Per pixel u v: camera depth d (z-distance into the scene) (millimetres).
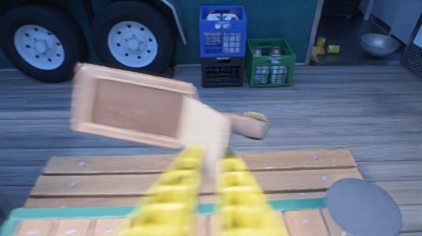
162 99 261
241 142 1699
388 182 1433
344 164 955
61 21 1961
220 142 172
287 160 977
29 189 1438
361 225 244
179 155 1006
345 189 275
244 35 1905
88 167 966
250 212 132
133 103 262
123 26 2041
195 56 2417
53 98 2119
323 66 2443
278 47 2224
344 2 3279
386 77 2281
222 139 170
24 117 1935
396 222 245
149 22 1947
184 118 254
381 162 1545
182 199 151
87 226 486
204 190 883
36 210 511
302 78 2285
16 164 1580
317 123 1827
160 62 2151
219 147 172
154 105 262
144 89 259
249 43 2271
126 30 2068
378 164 1534
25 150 1672
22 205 1359
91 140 1735
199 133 209
